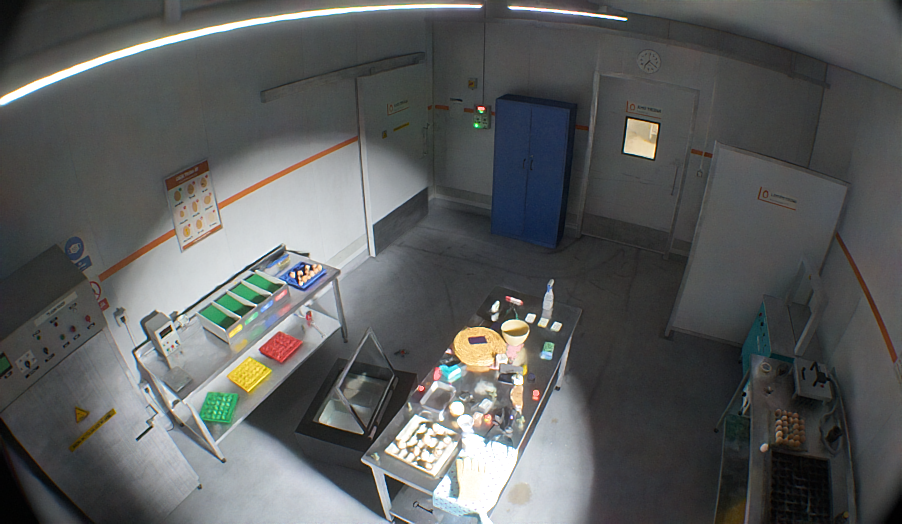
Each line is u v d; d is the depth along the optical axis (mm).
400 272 5241
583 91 5067
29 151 1654
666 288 4978
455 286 5017
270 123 3591
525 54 5162
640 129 11198
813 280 2749
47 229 1897
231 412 3034
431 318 4534
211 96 2935
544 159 5235
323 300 4743
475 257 5543
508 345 2967
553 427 3351
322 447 2884
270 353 3664
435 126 6195
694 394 3545
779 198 3144
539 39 4993
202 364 2727
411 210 6028
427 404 2519
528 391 2612
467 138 6065
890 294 1915
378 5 775
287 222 4111
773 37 2053
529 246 5785
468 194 6463
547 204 5487
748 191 3269
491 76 5495
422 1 896
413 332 4345
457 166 6339
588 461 3045
